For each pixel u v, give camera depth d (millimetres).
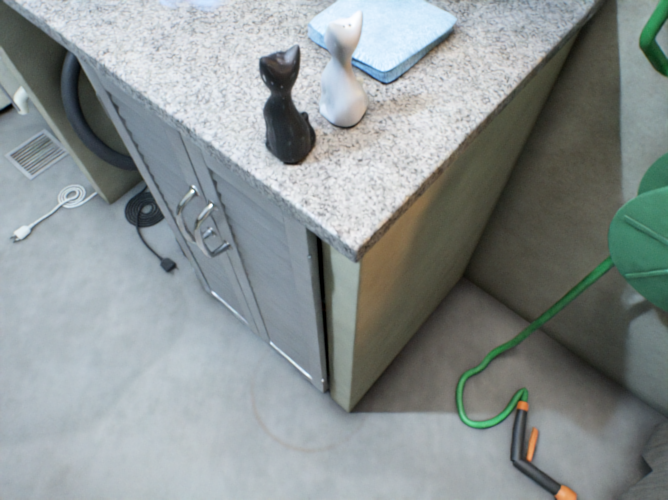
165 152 706
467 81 554
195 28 598
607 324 1122
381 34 560
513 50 578
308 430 1202
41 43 1082
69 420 1215
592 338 1194
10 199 1529
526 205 1035
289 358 1159
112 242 1455
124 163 1251
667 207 651
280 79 418
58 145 1627
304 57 573
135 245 1450
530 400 1235
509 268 1225
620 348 1149
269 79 418
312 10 613
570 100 803
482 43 584
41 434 1199
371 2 587
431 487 1142
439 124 524
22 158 1648
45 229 1477
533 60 570
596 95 767
